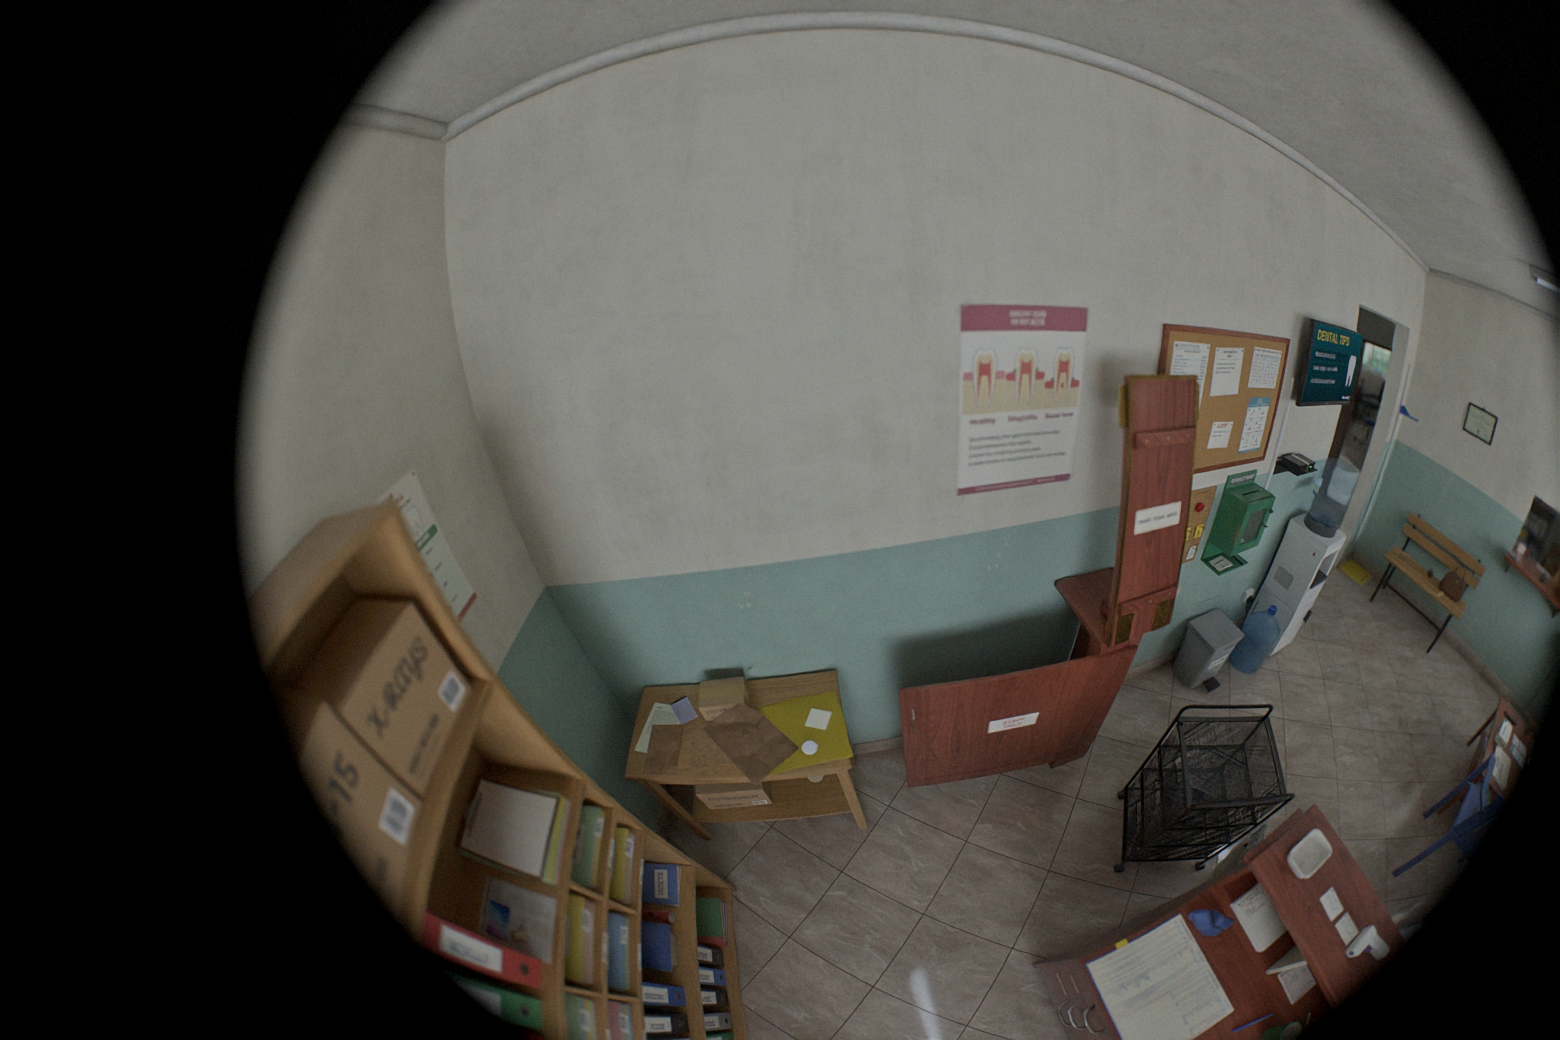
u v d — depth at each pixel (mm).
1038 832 1529
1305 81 517
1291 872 498
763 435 1176
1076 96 897
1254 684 2023
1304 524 1955
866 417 1223
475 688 493
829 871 1395
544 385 940
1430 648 1601
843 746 1315
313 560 192
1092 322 1239
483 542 894
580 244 813
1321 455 1916
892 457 1296
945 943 1086
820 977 927
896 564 1475
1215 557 1918
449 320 731
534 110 576
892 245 1026
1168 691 2138
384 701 261
